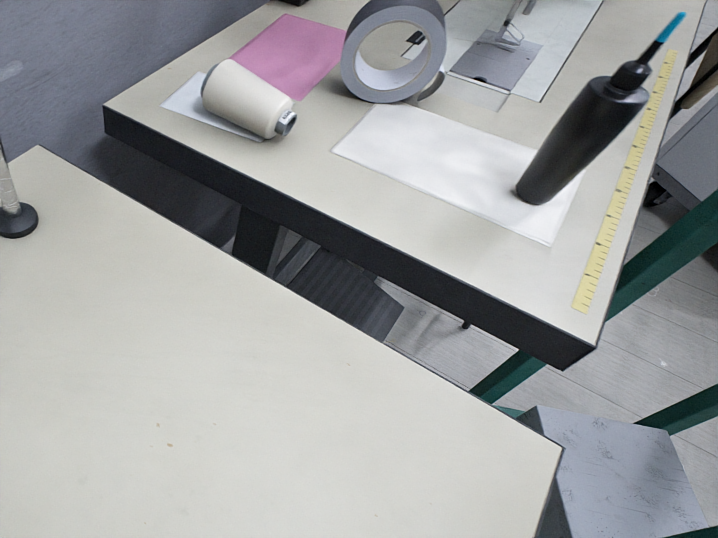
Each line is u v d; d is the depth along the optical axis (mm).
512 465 327
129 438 338
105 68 636
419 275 448
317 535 301
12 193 433
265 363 375
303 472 324
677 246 558
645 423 868
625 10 758
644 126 567
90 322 398
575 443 783
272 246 632
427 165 522
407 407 353
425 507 311
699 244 549
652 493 736
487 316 429
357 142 547
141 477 322
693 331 1296
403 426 344
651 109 589
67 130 642
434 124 568
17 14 495
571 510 721
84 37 580
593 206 484
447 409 352
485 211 478
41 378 367
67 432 341
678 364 1235
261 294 416
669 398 1178
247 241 658
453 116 580
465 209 480
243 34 708
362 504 312
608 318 667
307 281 1214
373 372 370
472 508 311
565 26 724
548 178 455
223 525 304
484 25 726
